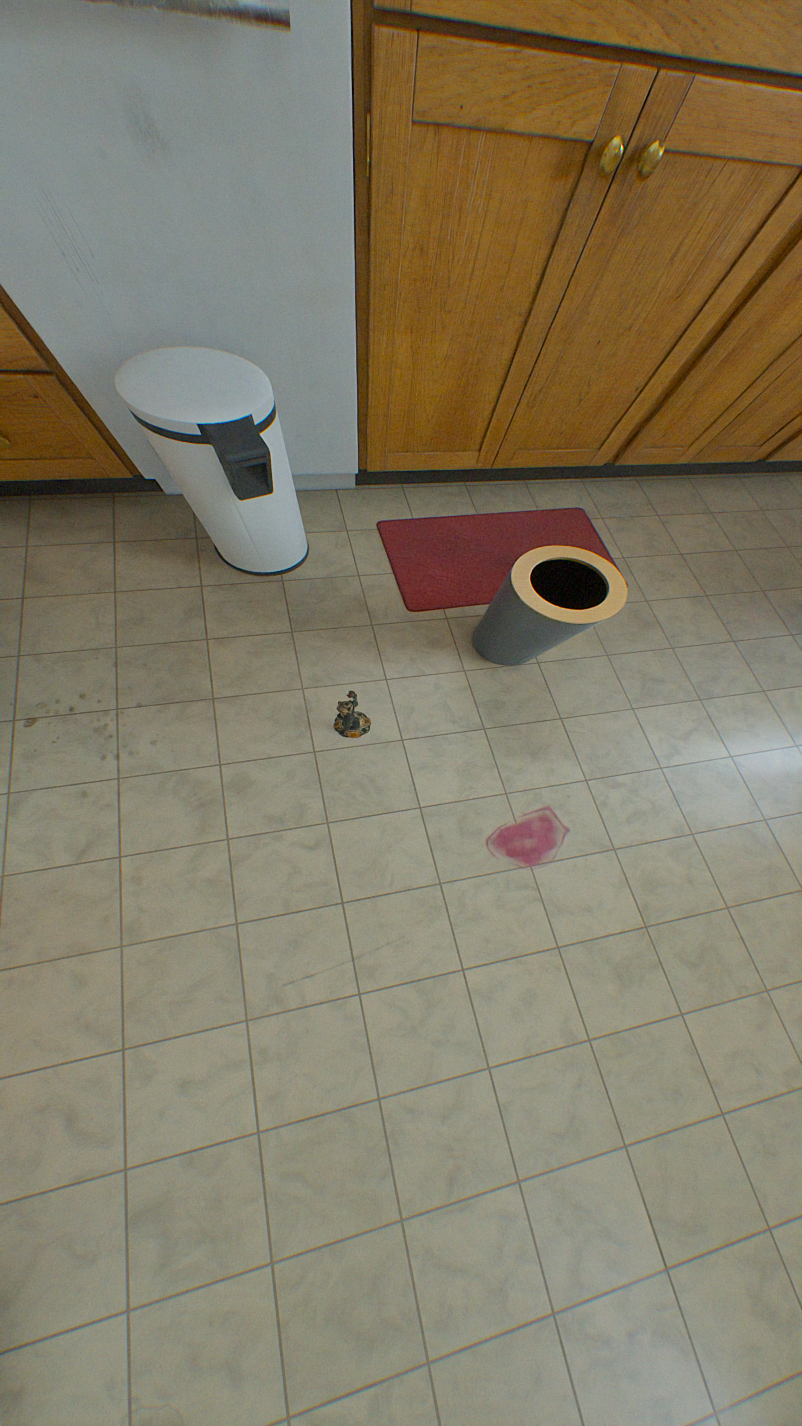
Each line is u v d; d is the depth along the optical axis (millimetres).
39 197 456
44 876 677
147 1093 593
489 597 983
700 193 542
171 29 368
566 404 850
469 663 915
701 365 799
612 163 483
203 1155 575
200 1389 499
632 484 1196
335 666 876
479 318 657
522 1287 562
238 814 745
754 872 811
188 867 705
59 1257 526
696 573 1093
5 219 469
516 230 553
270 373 688
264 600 916
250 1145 584
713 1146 643
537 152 483
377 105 429
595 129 469
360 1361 521
